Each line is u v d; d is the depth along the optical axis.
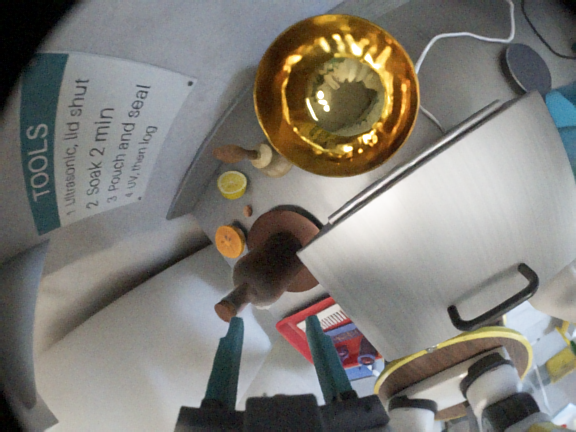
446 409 0.508
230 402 0.091
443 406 0.434
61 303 0.184
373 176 0.308
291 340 0.469
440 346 0.406
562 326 0.881
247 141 0.339
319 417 0.061
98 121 0.093
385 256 0.155
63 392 0.090
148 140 0.178
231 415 0.070
